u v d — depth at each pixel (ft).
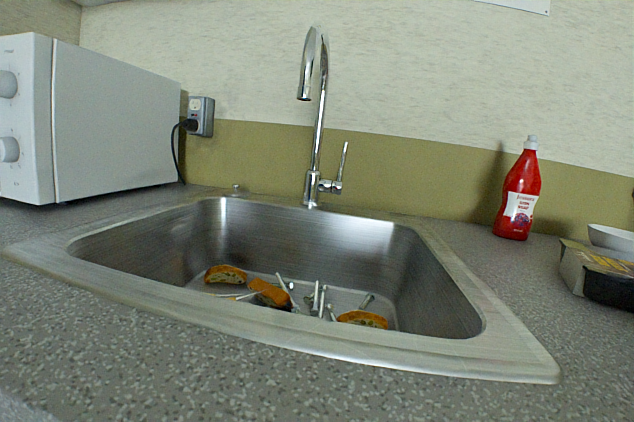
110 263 1.093
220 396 0.411
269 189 2.302
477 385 0.476
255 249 1.979
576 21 1.610
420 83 1.931
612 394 0.432
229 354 0.509
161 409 0.366
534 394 0.445
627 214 1.818
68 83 1.132
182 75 2.218
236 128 2.239
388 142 2.062
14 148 1.014
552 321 0.713
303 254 1.925
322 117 1.857
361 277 1.882
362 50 1.949
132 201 1.559
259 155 2.255
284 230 1.923
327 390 0.452
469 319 0.795
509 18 1.708
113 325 0.526
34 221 1.012
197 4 2.064
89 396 0.354
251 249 1.984
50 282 0.623
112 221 1.144
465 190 2.036
